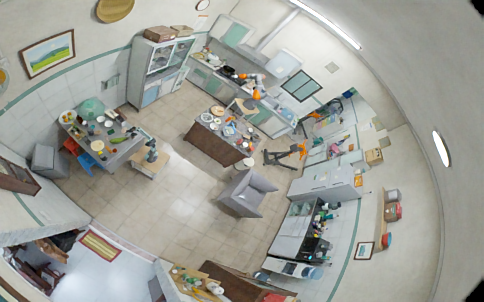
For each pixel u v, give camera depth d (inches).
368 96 105.29
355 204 98.73
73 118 62.08
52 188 55.65
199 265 84.74
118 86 88.99
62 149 76.61
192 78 149.64
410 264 30.00
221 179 123.64
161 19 61.99
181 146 120.99
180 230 92.63
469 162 7.27
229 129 104.29
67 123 58.93
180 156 117.08
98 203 76.59
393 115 102.18
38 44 20.74
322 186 111.66
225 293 50.68
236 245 102.98
